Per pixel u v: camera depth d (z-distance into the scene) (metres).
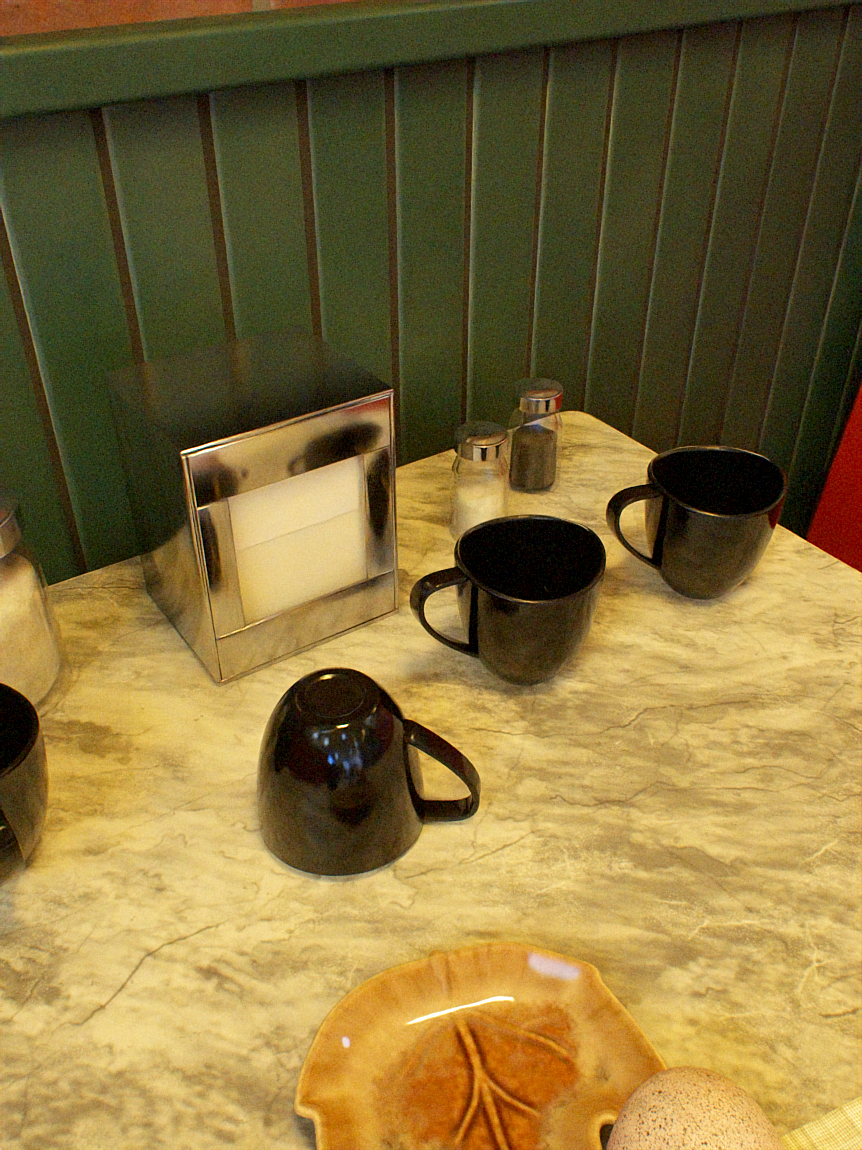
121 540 0.732
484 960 0.426
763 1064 0.407
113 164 0.606
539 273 0.829
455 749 0.484
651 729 0.556
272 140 0.652
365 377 0.560
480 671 0.593
